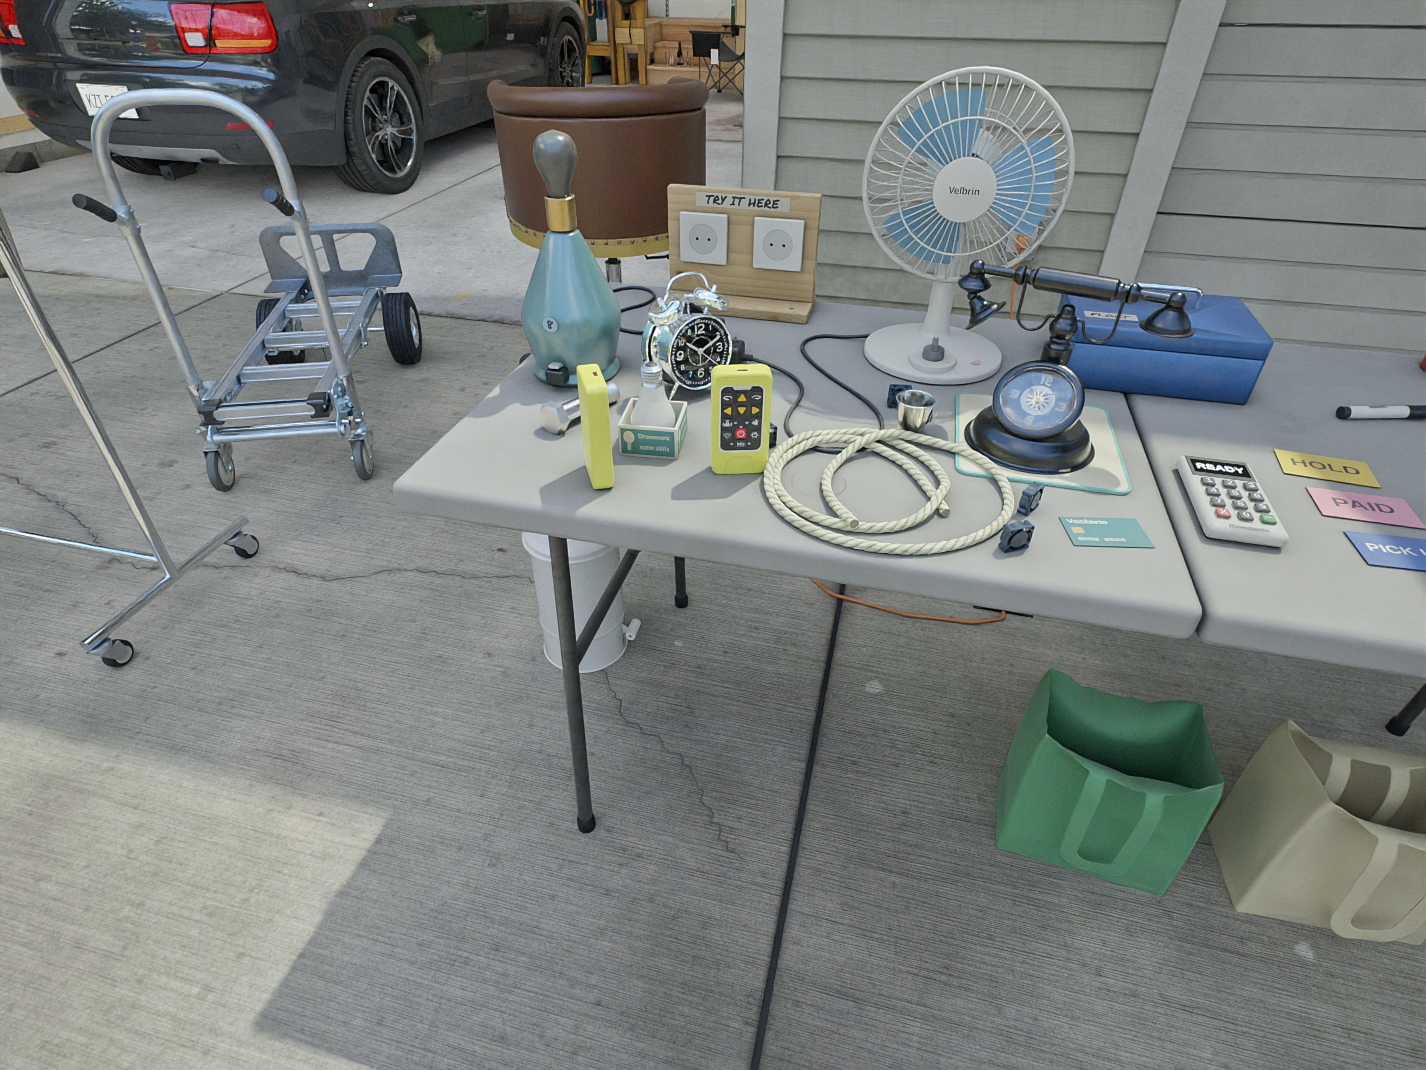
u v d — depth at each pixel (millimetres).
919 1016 1162
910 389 1099
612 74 8823
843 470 978
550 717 1607
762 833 1399
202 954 1230
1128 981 1204
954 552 846
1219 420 1086
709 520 891
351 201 4822
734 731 1581
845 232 2740
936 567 828
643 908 1290
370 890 1313
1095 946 1245
